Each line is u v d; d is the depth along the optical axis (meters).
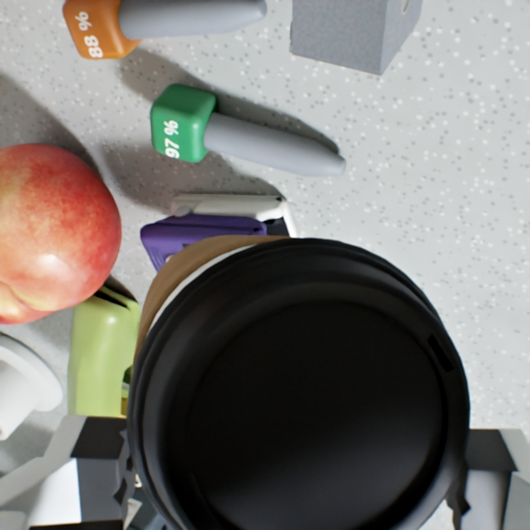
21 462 0.732
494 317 0.328
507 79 0.255
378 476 0.141
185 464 0.131
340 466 0.140
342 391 0.137
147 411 0.135
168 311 0.138
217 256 0.162
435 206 0.304
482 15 0.245
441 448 0.141
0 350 0.556
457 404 0.139
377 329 0.136
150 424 0.133
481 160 0.280
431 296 0.337
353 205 0.323
